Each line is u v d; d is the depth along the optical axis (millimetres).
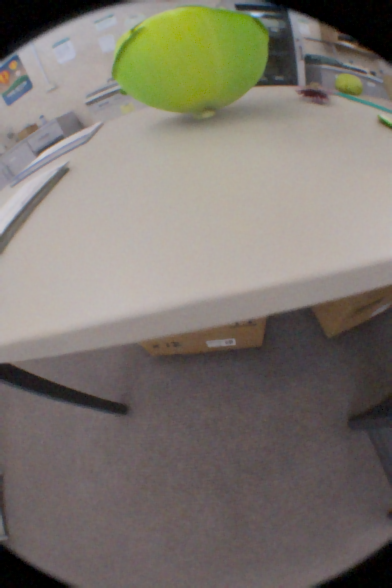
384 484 397
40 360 987
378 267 69
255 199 99
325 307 710
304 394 665
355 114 197
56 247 118
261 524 455
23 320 90
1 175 1544
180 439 675
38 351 97
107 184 155
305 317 817
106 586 319
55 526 501
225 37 100
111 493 591
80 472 648
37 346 92
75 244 113
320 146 128
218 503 528
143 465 642
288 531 417
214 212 99
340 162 110
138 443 690
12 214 167
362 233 74
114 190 143
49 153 397
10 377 332
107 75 1353
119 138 270
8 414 840
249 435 637
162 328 88
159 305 77
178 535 476
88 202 144
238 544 425
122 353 911
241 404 701
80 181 184
